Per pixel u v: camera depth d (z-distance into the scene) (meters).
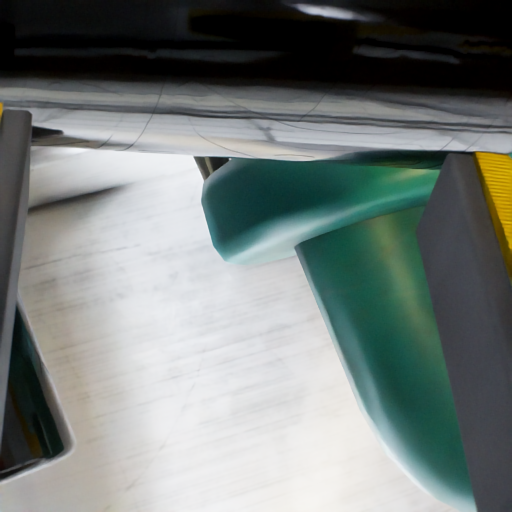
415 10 0.077
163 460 0.297
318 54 0.077
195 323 0.305
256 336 0.309
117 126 0.079
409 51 0.079
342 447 0.311
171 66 0.074
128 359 0.298
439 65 0.081
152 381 0.299
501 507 0.056
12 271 0.058
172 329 0.303
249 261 0.171
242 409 0.305
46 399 0.114
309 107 0.081
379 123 0.085
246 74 0.076
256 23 0.074
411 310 0.153
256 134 0.083
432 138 0.088
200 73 0.075
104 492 0.291
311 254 0.159
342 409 0.313
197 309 0.305
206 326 0.305
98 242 0.300
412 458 0.158
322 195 0.139
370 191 0.137
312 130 0.084
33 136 0.079
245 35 0.074
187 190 0.309
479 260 0.063
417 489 0.316
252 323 0.309
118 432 0.295
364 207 0.139
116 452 0.294
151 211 0.306
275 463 0.305
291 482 0.306
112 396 0.296
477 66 0.082
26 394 0.110
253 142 0.085
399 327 0.153
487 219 0.065
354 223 0.153
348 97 0.081
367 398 0.160
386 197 0.137
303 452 0.308
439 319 0.068
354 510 0.310
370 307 0.155
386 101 0.082
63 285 0.296
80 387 0.294
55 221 0.298
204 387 0.303
